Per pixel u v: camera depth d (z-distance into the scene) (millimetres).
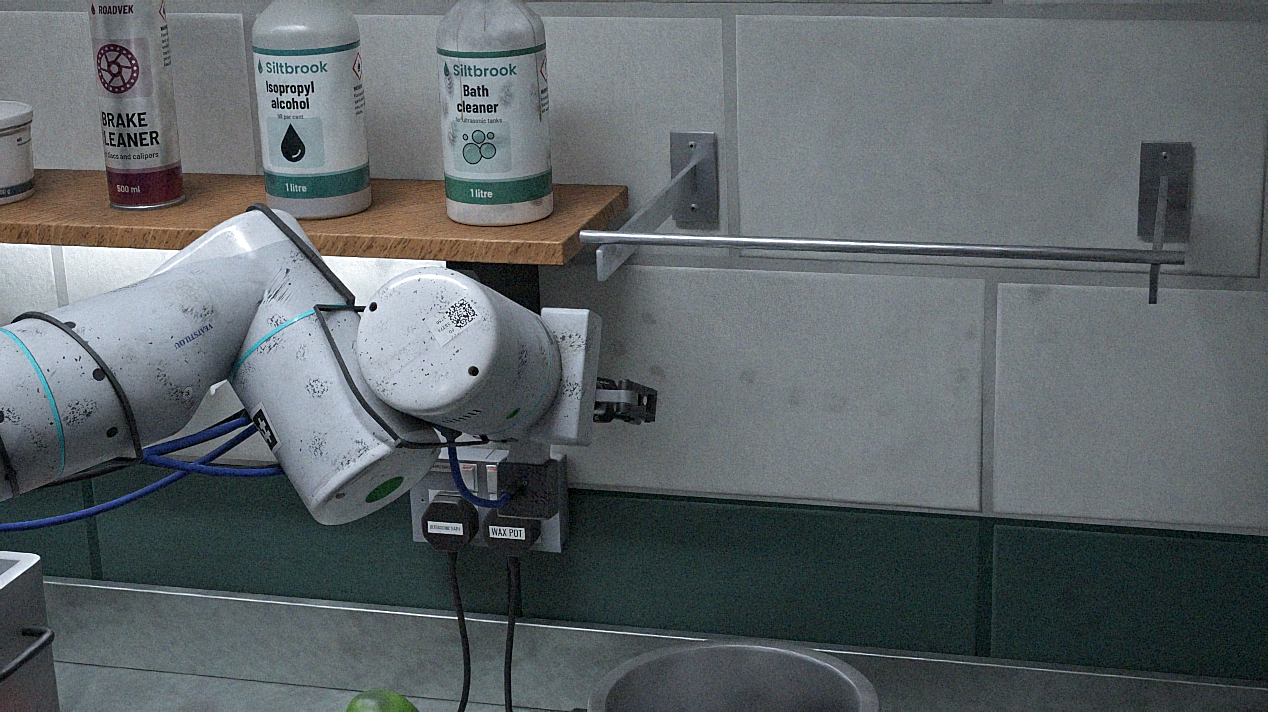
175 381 1330
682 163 1807
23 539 2125
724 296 1841
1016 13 1701
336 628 2034
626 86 1807
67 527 2106
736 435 1879
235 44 1893
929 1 1715
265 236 1403
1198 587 1807
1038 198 1740
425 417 1340
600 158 1834
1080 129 1713
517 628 1979
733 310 1843
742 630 1937
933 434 1828
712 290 1842
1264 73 1661
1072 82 1703
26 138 1848
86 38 1931
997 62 1715
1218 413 1756
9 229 1779
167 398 1330
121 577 2107
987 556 1852
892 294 1800
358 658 2038
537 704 1999
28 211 1812
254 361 1377
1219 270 1718
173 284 1357
